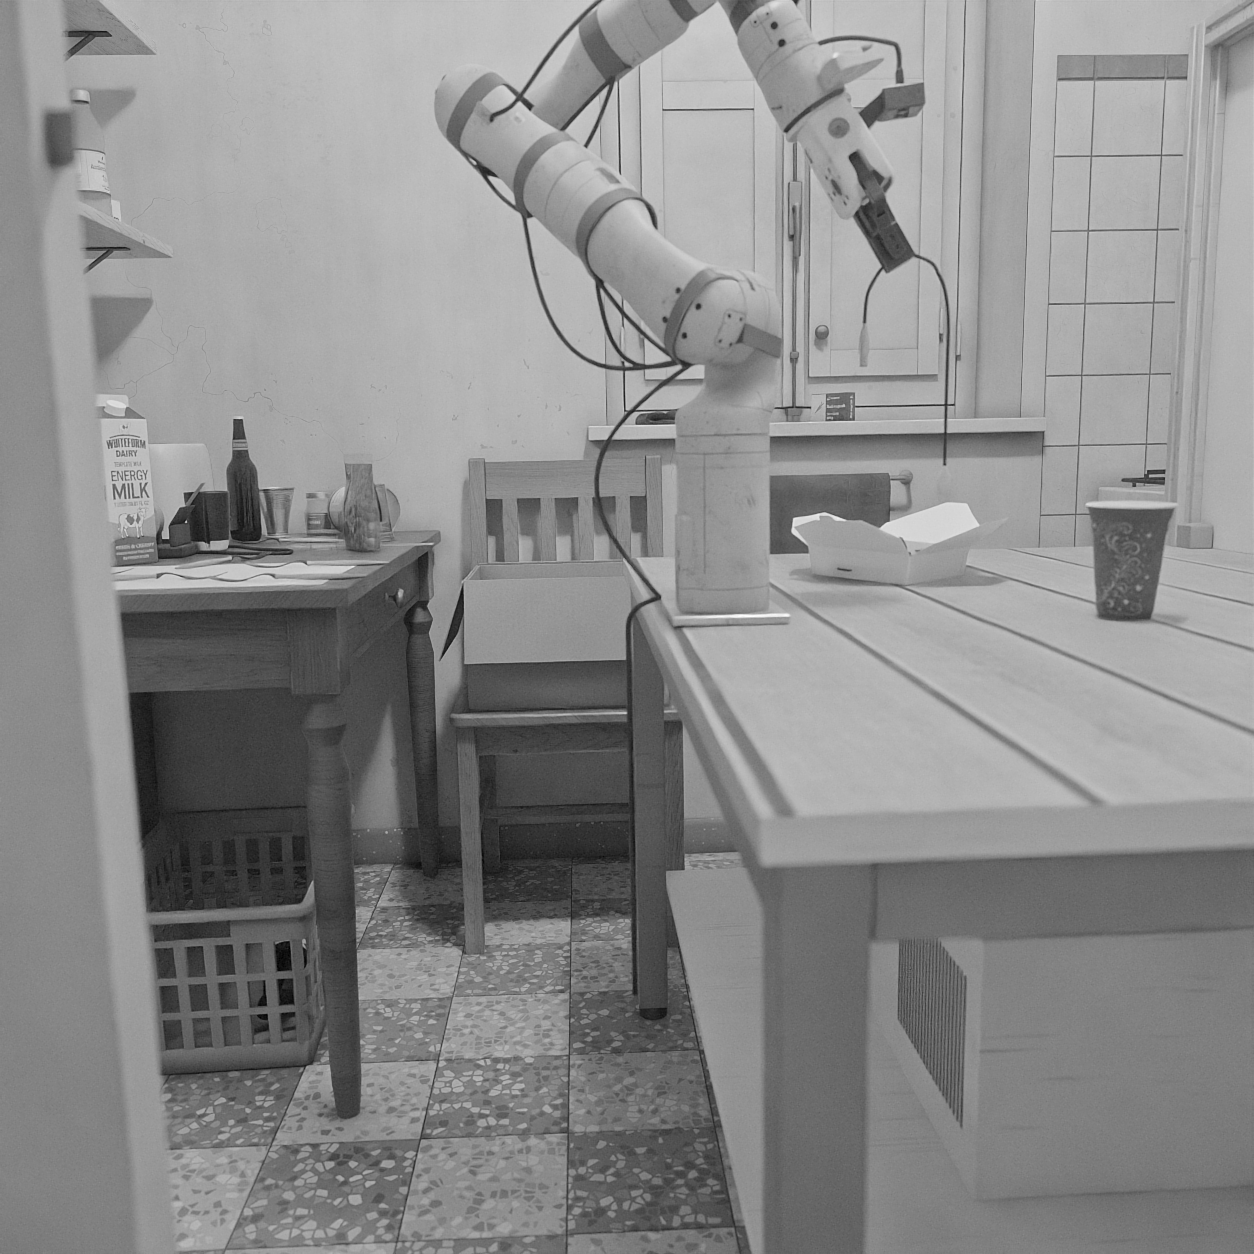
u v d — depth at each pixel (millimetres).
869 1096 1195
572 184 1145
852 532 1375
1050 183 2378
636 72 2576
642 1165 1462
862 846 536
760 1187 1053
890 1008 1284
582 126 2324
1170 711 718
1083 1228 990
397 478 2421
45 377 430
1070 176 2375
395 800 2533
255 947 2120
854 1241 580
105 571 471
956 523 1519
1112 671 844
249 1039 1696
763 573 1111
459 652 2486
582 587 1986
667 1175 1441
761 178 2606
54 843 458
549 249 2359
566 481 2379
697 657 932
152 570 1685
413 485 2425
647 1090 1632
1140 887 557
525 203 1204
